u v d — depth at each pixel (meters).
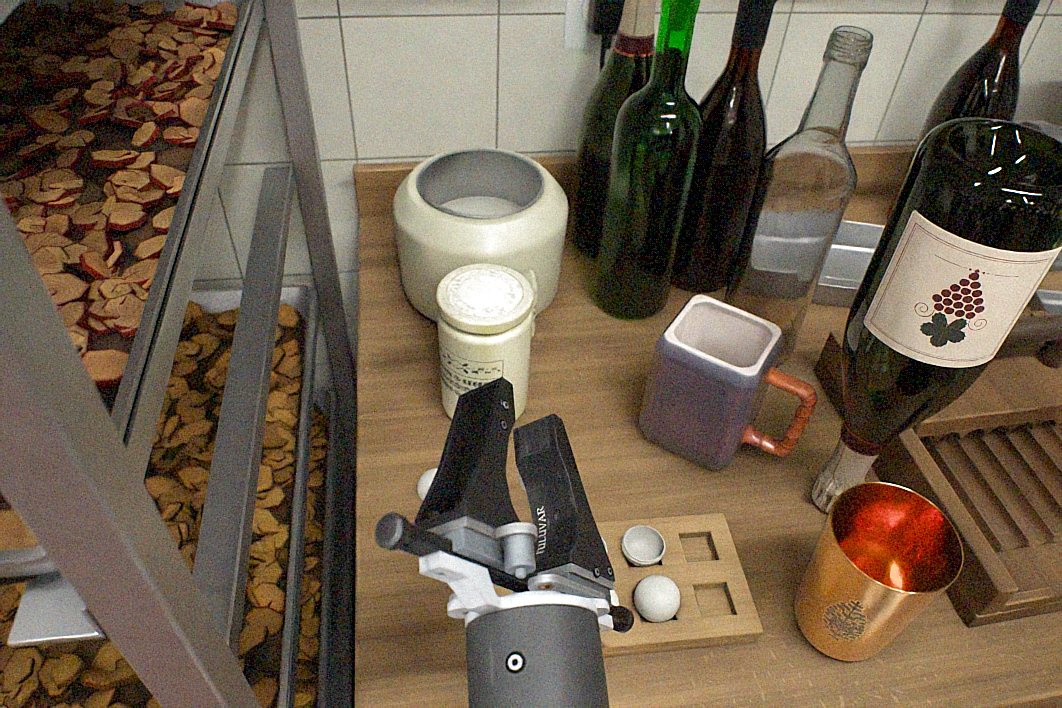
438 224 0.660
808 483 0.624
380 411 0.659
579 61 0.794
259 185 0.837
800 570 0.566
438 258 0.669
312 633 0.778
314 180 0.790
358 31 0.739
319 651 0.769
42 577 0.277
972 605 0.531
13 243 0.176
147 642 0.271
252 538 0.669
